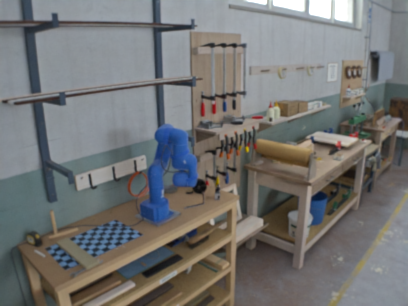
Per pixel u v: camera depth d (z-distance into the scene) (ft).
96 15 5.247
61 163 5.332
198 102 7.365
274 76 9.561
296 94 10.753
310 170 7.816
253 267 8.925
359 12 14.224
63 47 4.960
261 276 8.534
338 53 12.828
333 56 12.499
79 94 4.402
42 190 5.165
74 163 5.511
